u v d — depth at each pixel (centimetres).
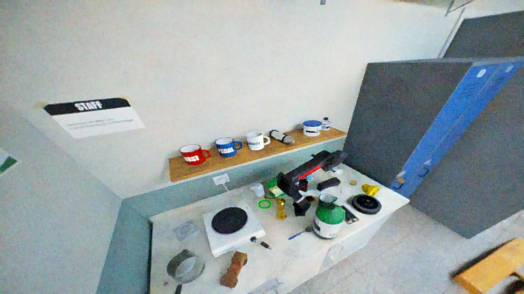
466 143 132.2
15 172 42.2
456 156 140.6
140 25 50.3
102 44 49.3
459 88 72.8
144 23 50.5
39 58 45.9
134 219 83.5
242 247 81.2
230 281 66.5
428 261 141.4
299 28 70.4
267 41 68.0
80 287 44.8
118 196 79.4
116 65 53.2
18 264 35.1
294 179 68.6
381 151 112.2
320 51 80.7
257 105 83.1
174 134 73.9
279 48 71.6
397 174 109.0
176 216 99.1
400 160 103.6
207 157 73.1
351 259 145.1
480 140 124.9
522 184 115.3
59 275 41.4
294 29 69.8
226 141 79.9
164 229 91.6
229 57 65.5
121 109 60.3
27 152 47.3
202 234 88.1
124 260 64.5
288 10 64.8
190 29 55.7
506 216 128.0
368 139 117.0
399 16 88.4
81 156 63.6
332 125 117.9
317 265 107.5
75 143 60.4
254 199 108.7
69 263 44.9
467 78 70.4
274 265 73.6
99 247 56.3
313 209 99.7
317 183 120.0
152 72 58.0
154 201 90.3
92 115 57.8
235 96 75.7
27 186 43.4
